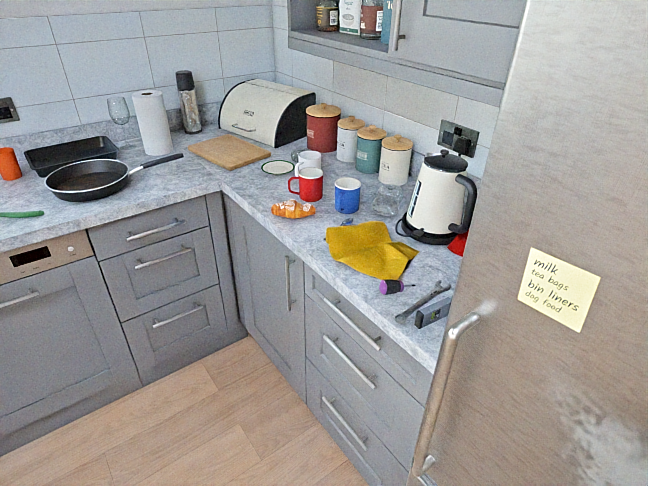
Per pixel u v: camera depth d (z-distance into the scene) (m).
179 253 1.517
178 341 1.766
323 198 1.398
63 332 1.444
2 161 1.432
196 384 1.850
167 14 1.694
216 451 1.600
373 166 1.544
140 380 1.804
